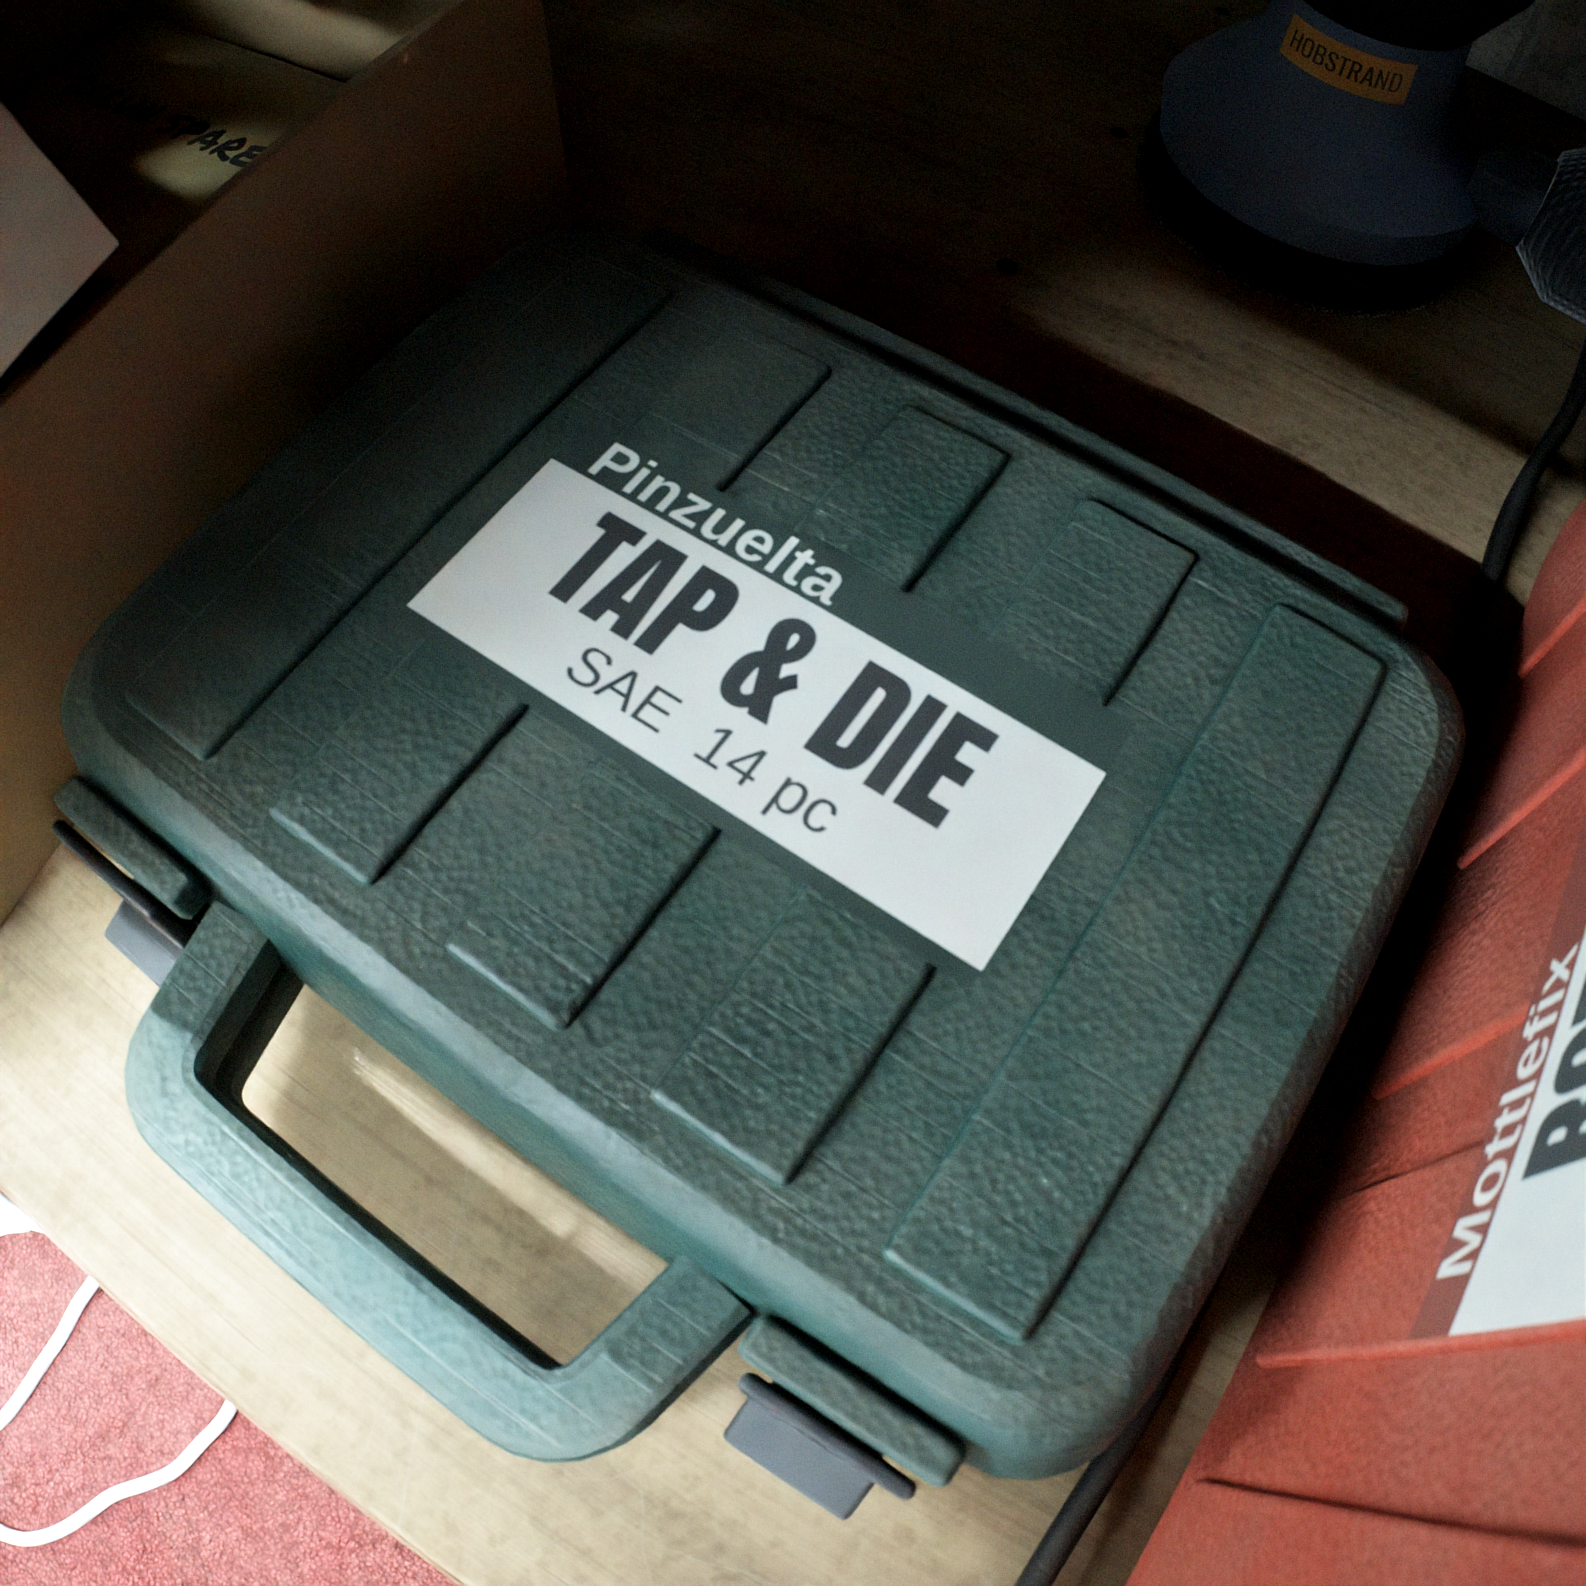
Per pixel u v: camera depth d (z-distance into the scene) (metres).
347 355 0.312
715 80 0.430
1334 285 0.369
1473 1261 0.149
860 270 0.381
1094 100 0.428
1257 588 0.241
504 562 0.239
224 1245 0.250
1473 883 0.242
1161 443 0.349
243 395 0.283
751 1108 0.193
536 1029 0.201
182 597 0.239
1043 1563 0.214
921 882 0.210
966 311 0.373
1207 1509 0.187
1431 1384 0.146
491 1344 0.192
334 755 0.221
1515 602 0.327
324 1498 0.616
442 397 0.259
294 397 0.301
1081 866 0.214
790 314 0.275
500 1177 0.258
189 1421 0.631
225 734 0.224
